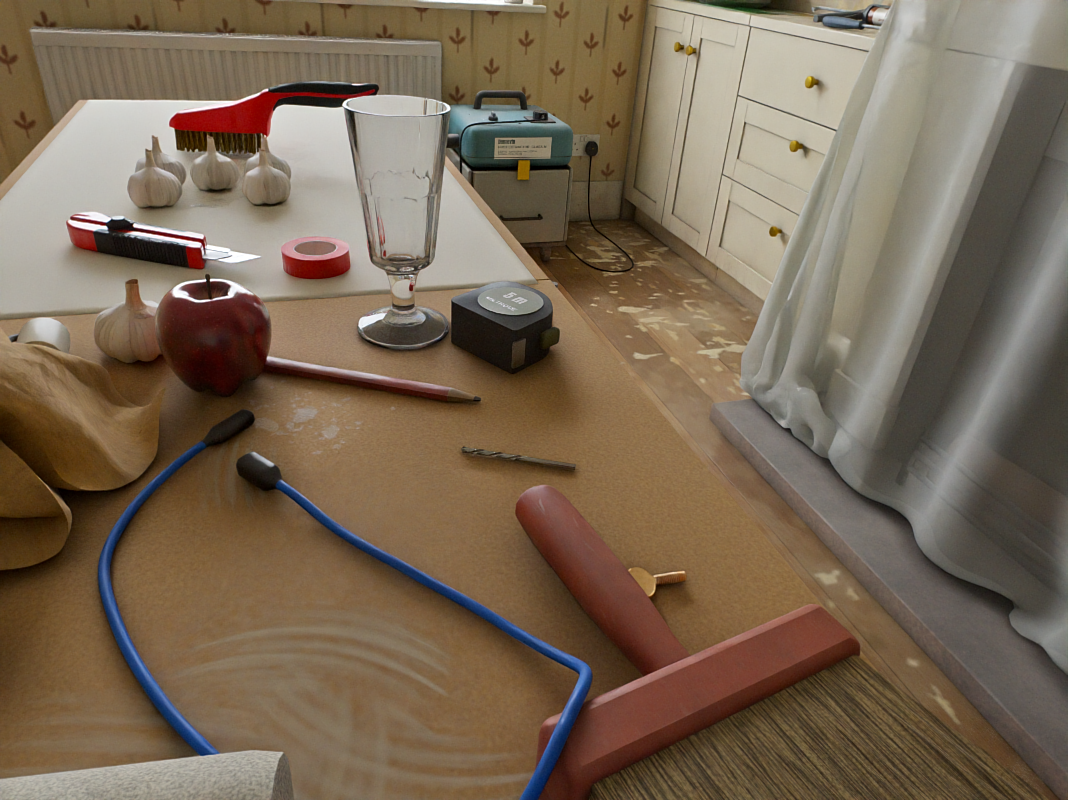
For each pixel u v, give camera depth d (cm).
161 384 52.8
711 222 259.8
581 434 51.0
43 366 44.1
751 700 28.7
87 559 38.2
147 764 24.2
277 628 35.3
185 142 105.0
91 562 38.1
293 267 69.8
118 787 22.6
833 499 159.3
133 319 53.6
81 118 117.4
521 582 38.9
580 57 289.7
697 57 256.9
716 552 41.8
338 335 60.9
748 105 232.3
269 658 33.8
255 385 53.6
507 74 284.5
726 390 206.4
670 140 280.4
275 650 34.2
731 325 242.9
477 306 58.5
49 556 37.2
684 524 43.7
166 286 66.7
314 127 122.6
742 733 27.6
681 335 234.1
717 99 249.3
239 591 37.1
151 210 83.3
